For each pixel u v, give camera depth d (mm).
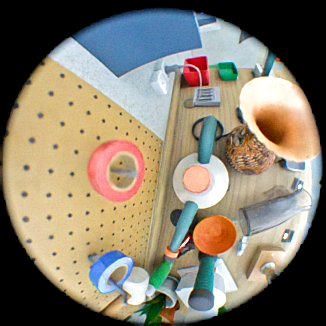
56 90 61
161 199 327
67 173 89
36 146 57
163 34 68
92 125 109
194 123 332
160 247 331
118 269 105
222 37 448
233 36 402
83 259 94
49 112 62
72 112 83
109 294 119
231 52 559
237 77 277
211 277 144
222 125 290
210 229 267
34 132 53
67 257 75
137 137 191
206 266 181
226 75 279
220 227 255
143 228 234
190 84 359
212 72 341
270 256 149
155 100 267
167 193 356
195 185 169
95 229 120
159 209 321
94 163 76
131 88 181
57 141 75
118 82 149
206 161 194
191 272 253
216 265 228
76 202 98
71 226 89
